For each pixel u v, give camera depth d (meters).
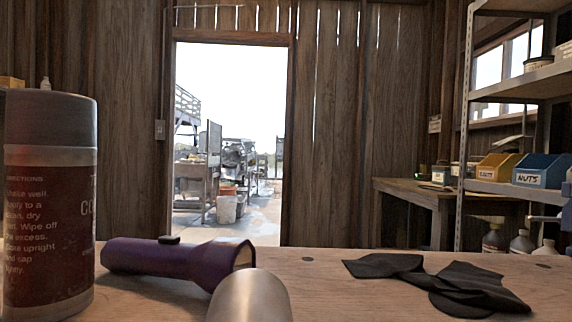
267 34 2.473
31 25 2.342
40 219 0.232
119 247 0.332
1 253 0.387
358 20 2.579
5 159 0.232
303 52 2.575
